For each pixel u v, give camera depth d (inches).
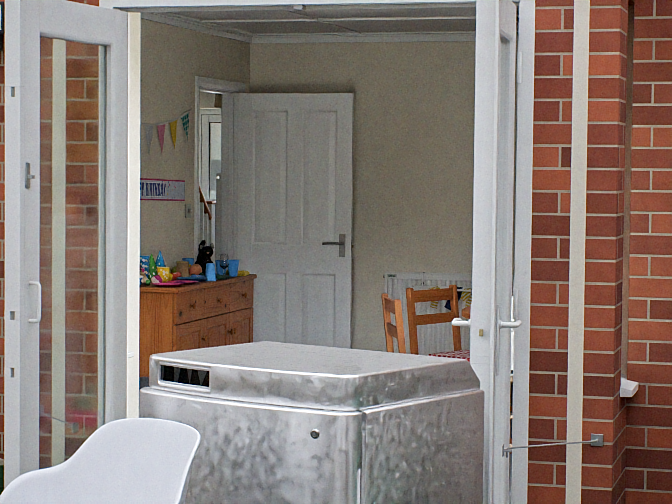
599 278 222.56
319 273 447.95
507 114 219.41
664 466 237.83
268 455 174.91
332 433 171.12
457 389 186.49
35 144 215.49
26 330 214.68
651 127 236.23
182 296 368.67
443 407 183.44
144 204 391.09
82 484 176.89
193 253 422.57
